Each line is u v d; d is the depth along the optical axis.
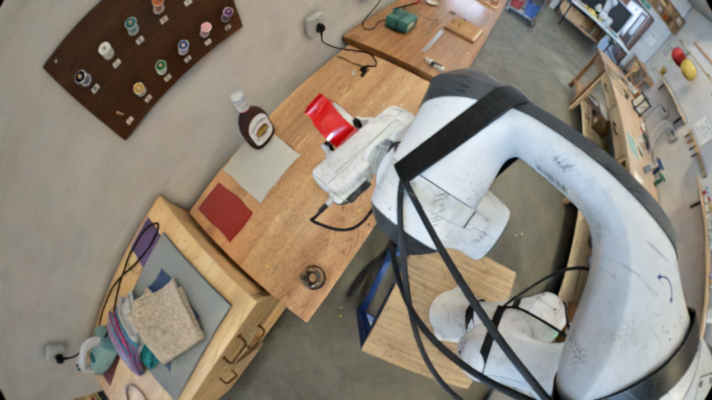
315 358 1.187
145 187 0.538
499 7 1.280
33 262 0.170
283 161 0.763
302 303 0.622
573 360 0.071
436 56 0.955
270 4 0.554
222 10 0.429
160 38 0.335
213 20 0.429
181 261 0.528
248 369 1.135
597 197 0.085
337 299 1.311
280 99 0.932
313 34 0.785
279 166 0.757
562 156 0.104
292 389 1.109
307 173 0.751
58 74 0.141
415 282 0.668
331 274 0.651
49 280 0.227
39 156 0.164
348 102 0.850
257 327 0.763
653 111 0.829
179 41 0.387
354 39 0.978
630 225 0.062
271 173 0.749
